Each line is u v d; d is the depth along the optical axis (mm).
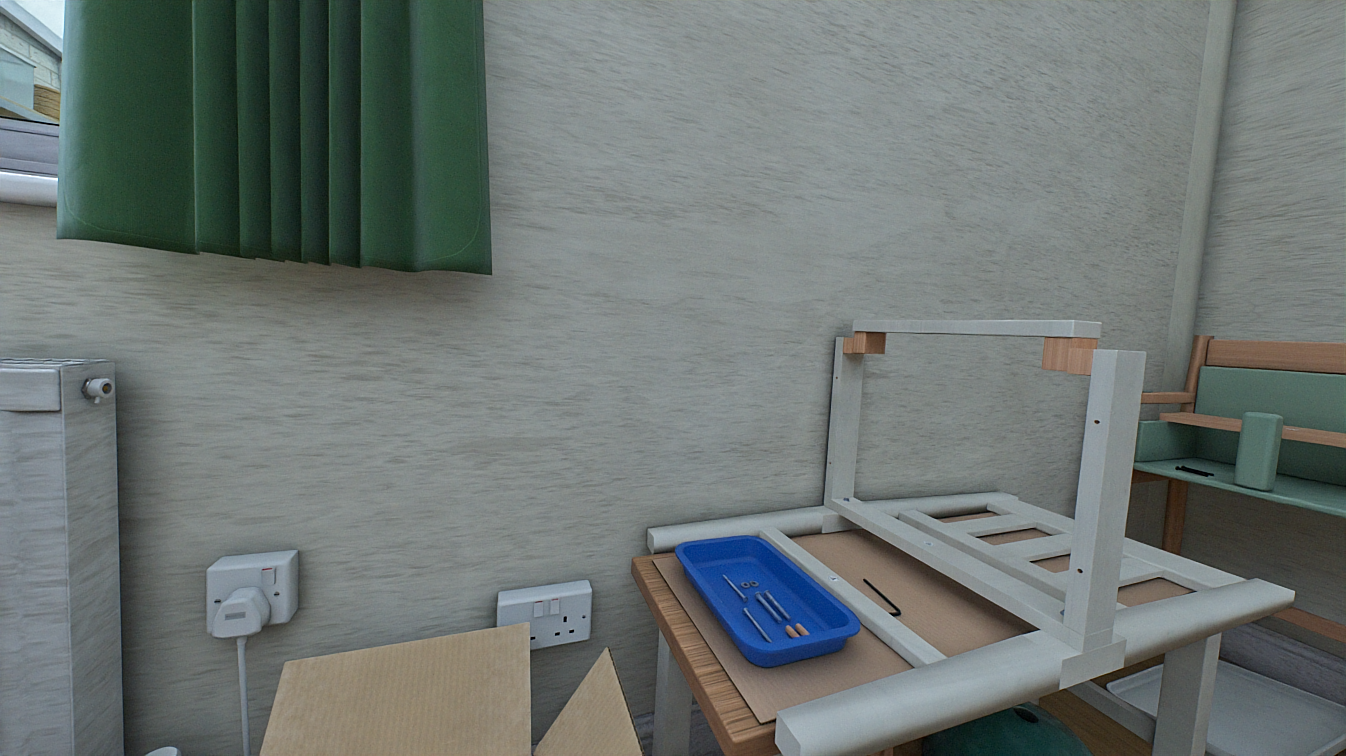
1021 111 987
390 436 625
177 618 562
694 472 788
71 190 429
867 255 877
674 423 768
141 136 447
